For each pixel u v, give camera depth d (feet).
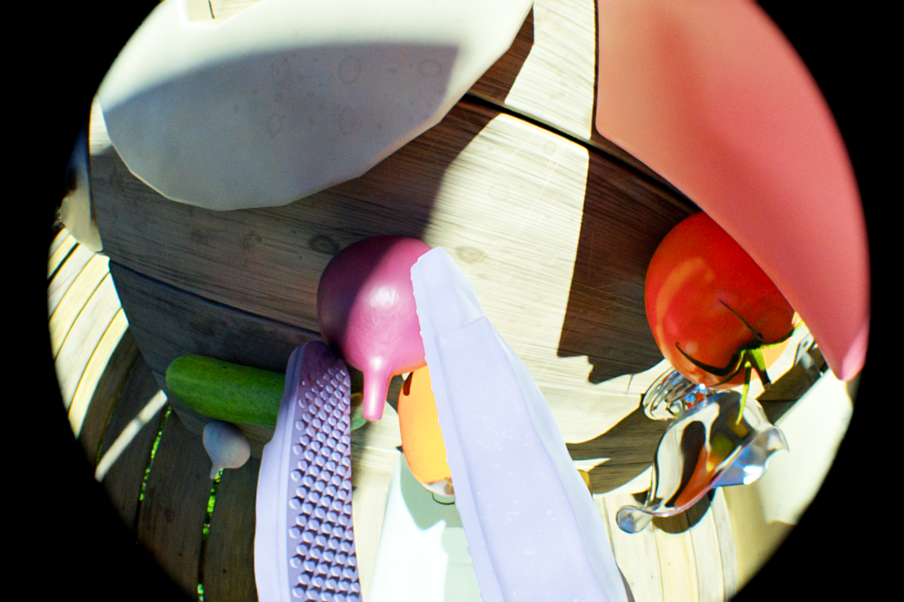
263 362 0.684
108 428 0.805
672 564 1.237
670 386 0.711
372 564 1.046
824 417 0.504
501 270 0.532
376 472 1.088
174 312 0.588
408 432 0.487
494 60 0.280
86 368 0.915
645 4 0.182
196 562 0.650
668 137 0.223
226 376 0.597
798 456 0.551
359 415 0.621
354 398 0.622
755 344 0.302
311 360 0.353
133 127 0.253
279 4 0.212
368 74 0.279
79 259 1.271
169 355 0.696
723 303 0.300
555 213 0.469
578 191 0.447
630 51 0.241
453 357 0.214
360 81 0.283
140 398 1.071
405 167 0.424
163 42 0.189
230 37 0.223
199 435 1.146
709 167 0.178
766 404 1.046
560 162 0.420
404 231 0.485
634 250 0.508
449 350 0.221
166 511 0.748
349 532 0.233
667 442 0.607
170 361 0.715
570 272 0.536
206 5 0.212
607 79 0.309
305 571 0.164
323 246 0.497
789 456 0.598
